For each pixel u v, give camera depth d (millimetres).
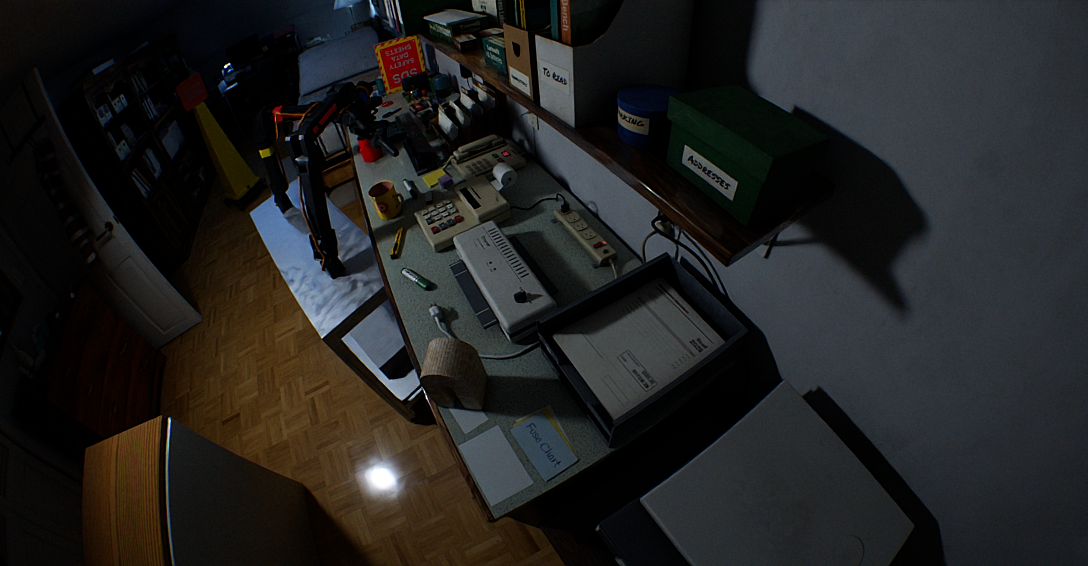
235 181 2405
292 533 953
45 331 610
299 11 3670
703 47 524
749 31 438
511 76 623
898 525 381
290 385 1529
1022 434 236
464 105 1428
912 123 303
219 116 3273
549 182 1227
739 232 376
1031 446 219
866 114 354
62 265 811
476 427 711
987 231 260
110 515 359
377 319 1497
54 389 507
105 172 1276
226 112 3314
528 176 1254
